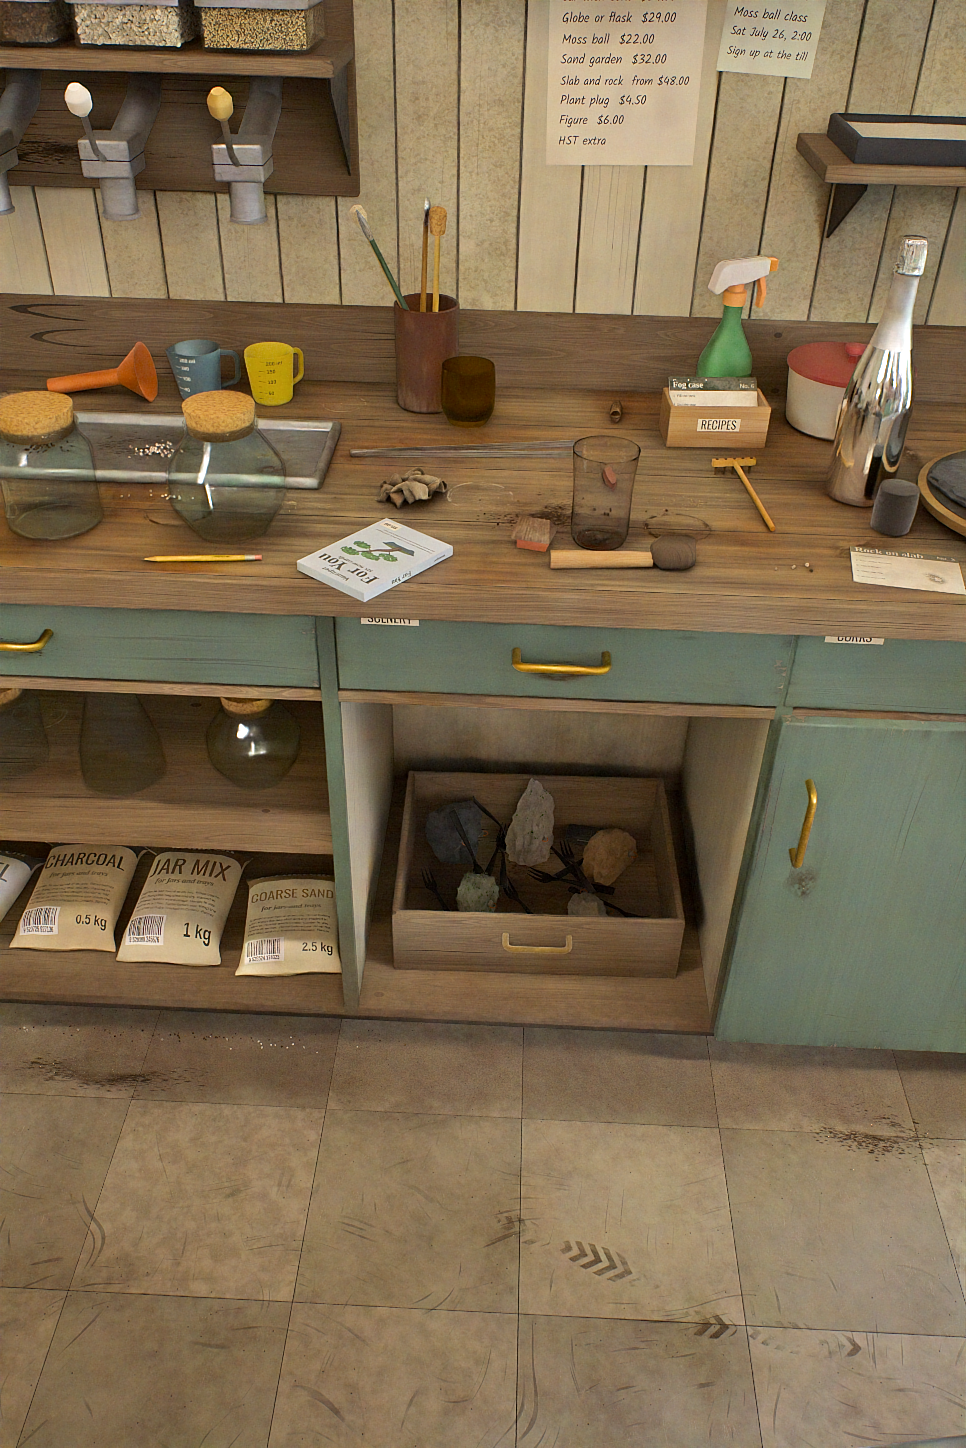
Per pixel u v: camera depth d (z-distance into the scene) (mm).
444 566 1396
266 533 1453
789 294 1798
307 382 1863
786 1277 1639
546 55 1622
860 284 1784
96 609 1443
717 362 1725
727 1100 1870
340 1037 1953
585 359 1842
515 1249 1664
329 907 1981
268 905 1979
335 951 1920
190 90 1645
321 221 1763
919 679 1454
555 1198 1728
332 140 1675
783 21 1585
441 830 2060
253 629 1451
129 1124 1812
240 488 1552
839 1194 1743
